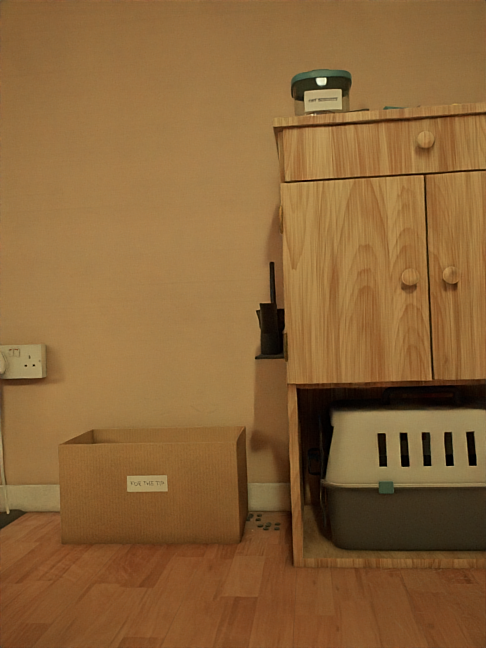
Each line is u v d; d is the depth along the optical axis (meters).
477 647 0.841
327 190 1.134
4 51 1.626
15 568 1.196
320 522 1.362
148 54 1.582
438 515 1.152
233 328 1.549
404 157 1.119
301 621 0.935
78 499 1.327
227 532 1.296
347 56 1.525
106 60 1.594
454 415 1.166
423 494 1.152
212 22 1.564
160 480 1.310
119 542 1.318
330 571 1.126
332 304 1.130
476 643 0.852
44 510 1.583
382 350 1.119
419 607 0.968
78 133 1.601
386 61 1.515
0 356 1.554
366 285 1.124
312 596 1.022
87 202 1.596
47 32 1.613
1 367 1.552
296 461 1.153
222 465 1.299
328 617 0.945
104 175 1.591
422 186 1.115
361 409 1.231
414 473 1.156
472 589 1.027
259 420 1.539
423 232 1.114
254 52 1.552
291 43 1.541
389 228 1.120
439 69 1.500
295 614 0.959
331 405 1.338
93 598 1.045
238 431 1.518
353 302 1.126
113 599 1.038
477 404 1.245
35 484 1.602
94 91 1.597
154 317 1.572
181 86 1.571
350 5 1.526
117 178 1.587
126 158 1.585
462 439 1.157
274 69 1.545
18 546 1.324
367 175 1.127
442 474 1.150
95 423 1.586
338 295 1.129
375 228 1.123
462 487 1.135
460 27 1.496
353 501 1.167
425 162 1.115
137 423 1.574
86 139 1.598
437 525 1.154
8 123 1.622
